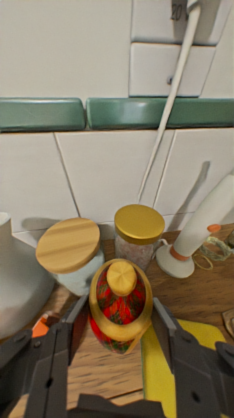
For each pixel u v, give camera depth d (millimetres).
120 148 130
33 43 81
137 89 99
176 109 110
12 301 106
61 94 100
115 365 111
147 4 73
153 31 80
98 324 76
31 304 125
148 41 84
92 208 183
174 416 76
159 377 89
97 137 119
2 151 115
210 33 85
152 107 106
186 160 152
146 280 96
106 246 230
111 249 224
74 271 100
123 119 109
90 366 111
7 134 108
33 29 78
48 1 72
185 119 117
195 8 68
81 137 117
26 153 119
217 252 212
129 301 71
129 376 106
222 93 116
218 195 100
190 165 157
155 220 123
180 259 166
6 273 101
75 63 90
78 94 101
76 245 109
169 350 61
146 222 121
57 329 59
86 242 111
